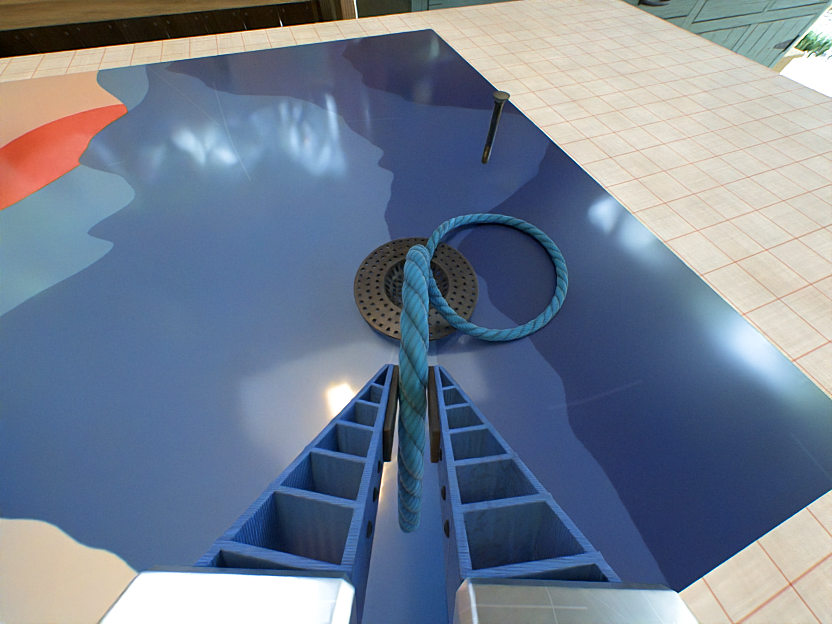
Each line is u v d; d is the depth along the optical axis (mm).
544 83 476
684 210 326
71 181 330
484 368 228
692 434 206
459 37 567
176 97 429
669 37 588
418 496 102
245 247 286
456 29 588
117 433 200
